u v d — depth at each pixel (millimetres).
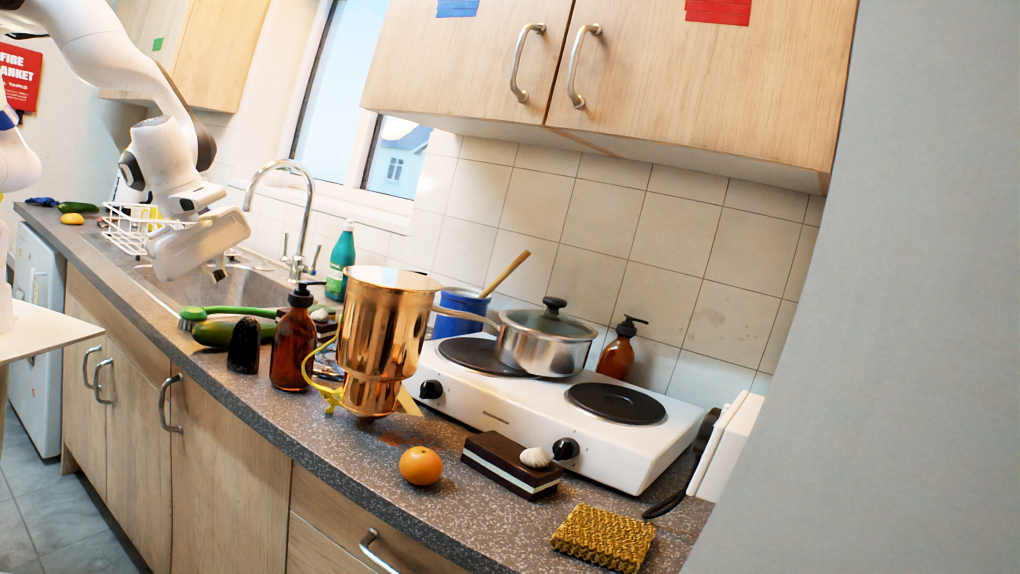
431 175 1313
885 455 301
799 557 325
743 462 355
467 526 532
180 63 1576
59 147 2055
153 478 1012
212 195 774
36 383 1478
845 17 575
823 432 326
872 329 312
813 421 330
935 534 284
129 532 1120
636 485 639
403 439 710
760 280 920
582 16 776
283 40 1816
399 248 1364
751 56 646
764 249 917
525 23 829
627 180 1057
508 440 690
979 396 274
